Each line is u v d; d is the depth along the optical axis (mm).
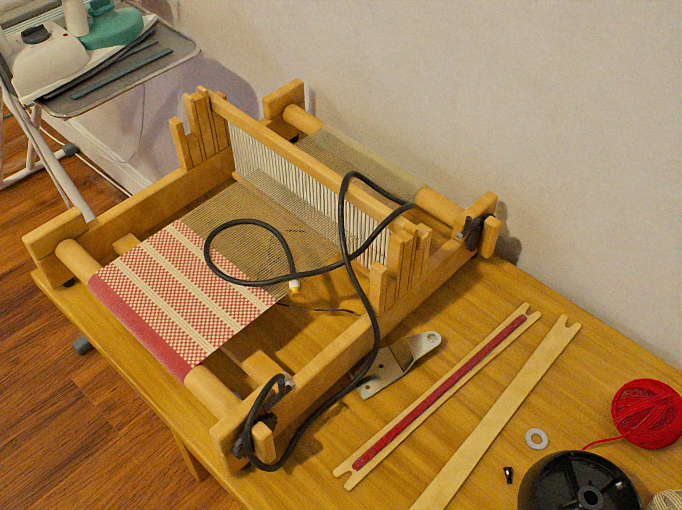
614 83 696
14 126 2315
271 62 1134
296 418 787
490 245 879
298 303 899
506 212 926
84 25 980
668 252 769
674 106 663
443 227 993
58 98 962
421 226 770
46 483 1479
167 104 1542
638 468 747
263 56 1141
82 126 2107
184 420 784
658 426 720
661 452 760
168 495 1462
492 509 717
